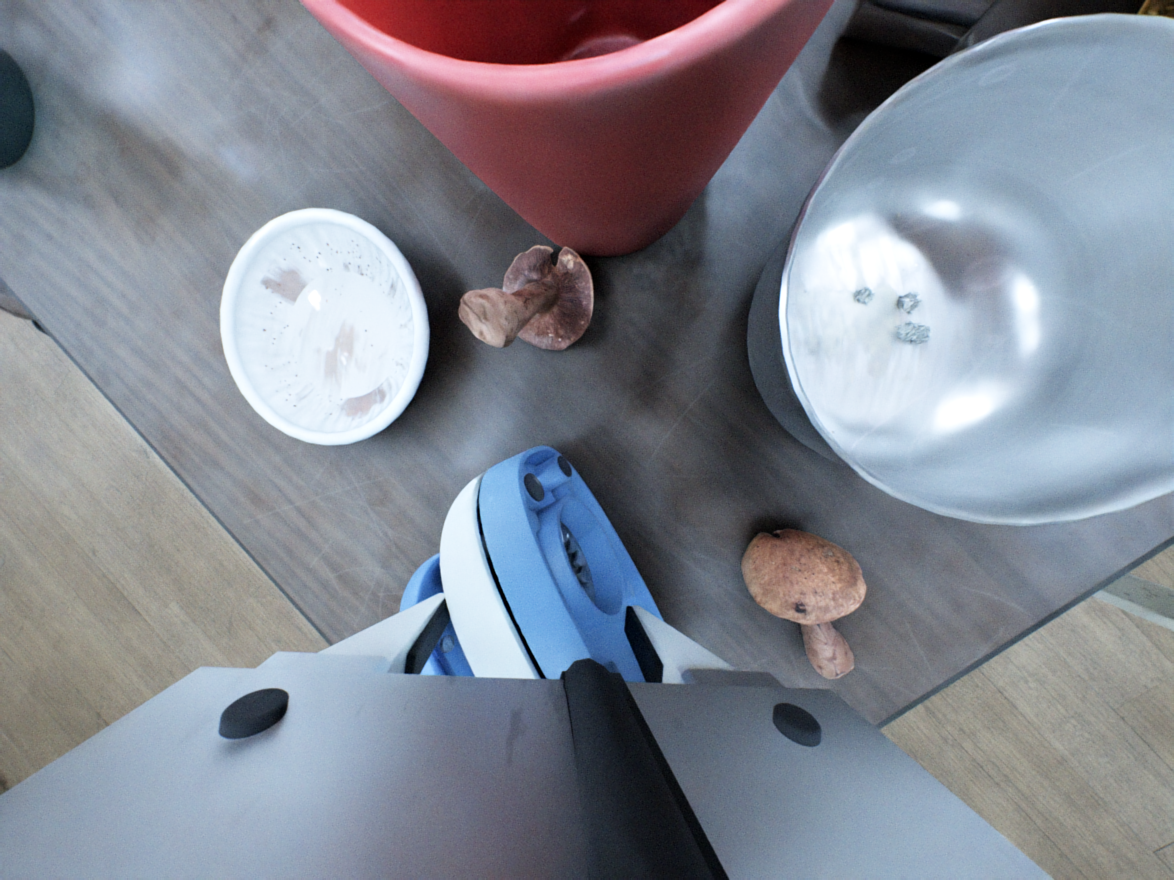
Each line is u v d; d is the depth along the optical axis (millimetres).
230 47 153
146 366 177
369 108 147
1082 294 102
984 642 135
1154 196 85
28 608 1217
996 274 115
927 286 120
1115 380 94
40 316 183
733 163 130
